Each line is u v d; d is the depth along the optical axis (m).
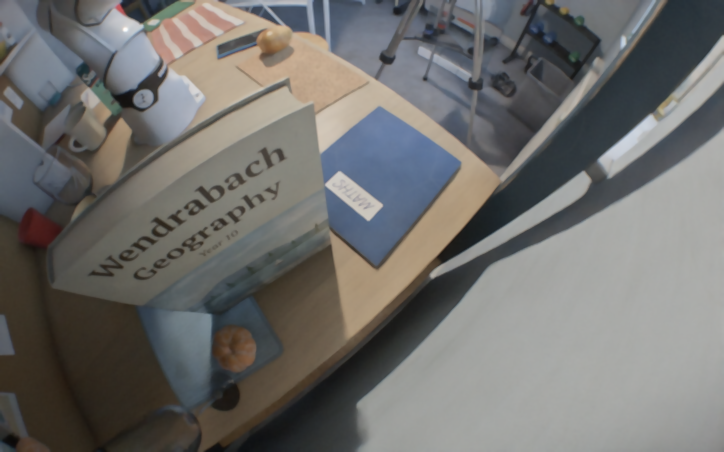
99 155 0.431
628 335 0.079
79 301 0.322
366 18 1.772
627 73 0.108
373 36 1.659
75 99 0.539
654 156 0.130
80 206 0.303
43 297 0.319
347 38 1.647
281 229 0.221
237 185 0.138
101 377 0.281
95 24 0.189
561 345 0.129
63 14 0.124
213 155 0.109
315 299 0.332
